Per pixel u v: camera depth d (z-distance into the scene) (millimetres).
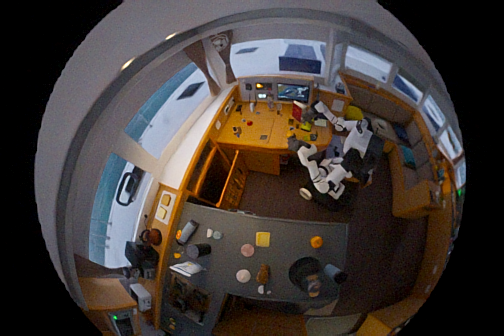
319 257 771
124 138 771
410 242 949
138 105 767
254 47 2392
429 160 689
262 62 1909
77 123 132
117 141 709
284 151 1373
